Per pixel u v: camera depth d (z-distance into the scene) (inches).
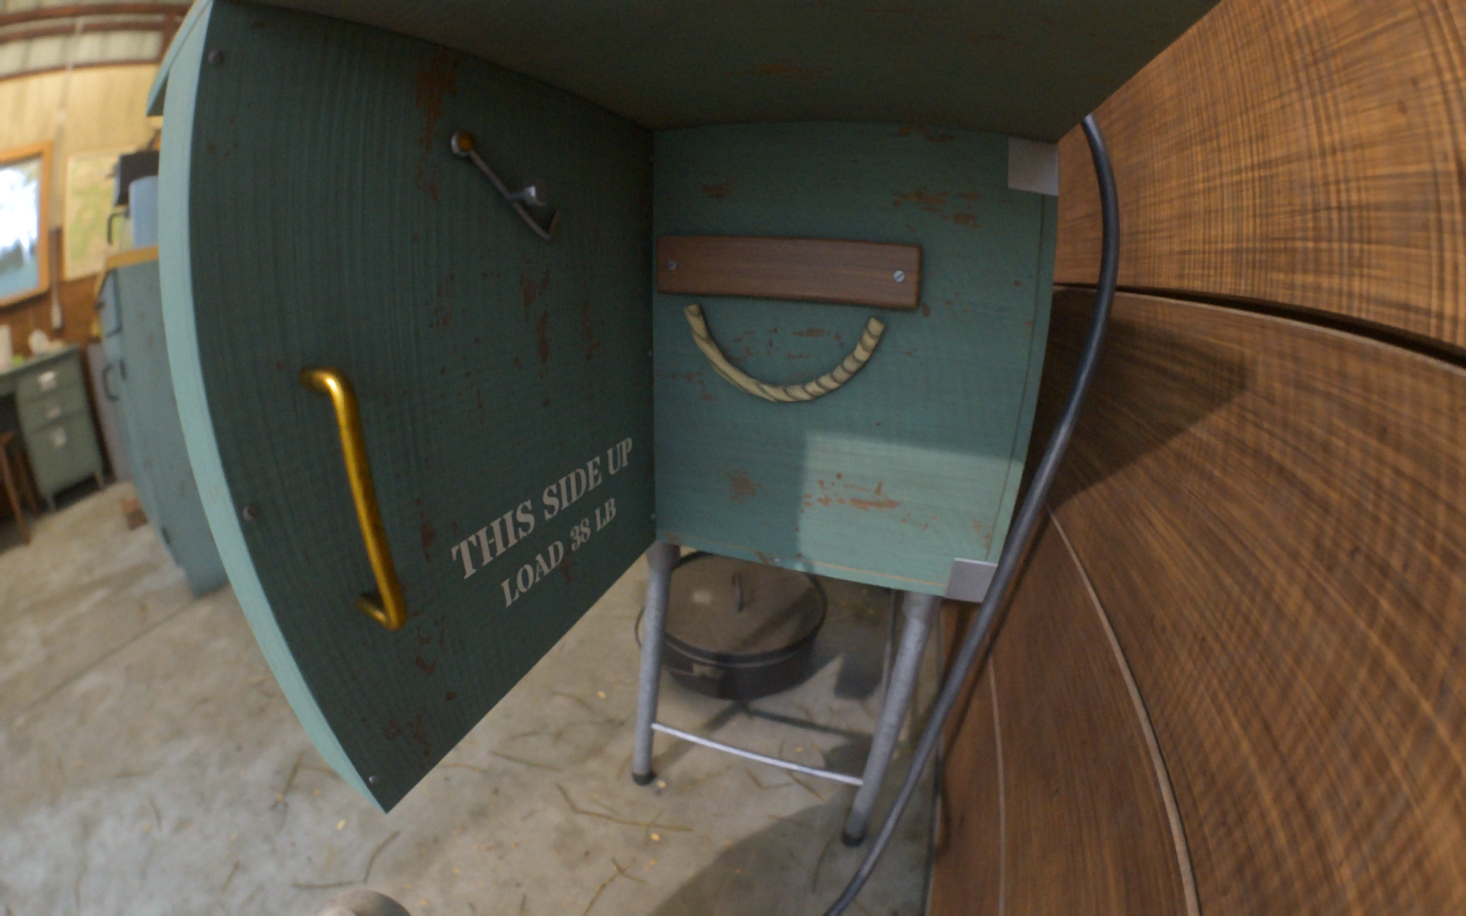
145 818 12.74
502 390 10.29
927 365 13.62
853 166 12.55
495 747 27.29
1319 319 4.08
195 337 4.19
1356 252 2.54
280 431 5.68
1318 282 3.57
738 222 14.30
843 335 14.28
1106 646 10.39
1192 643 6.60
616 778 26.13
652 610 21.94
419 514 8.51
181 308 4.26
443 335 8.49
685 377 16.58
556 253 11.15
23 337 36.31
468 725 10.06
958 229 12.07
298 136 4.80
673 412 17.16
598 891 19.00
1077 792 9.17
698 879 20.10
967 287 12.49
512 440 10.83
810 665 35.74
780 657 29.00
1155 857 4.98
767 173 13.49
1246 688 4.56
